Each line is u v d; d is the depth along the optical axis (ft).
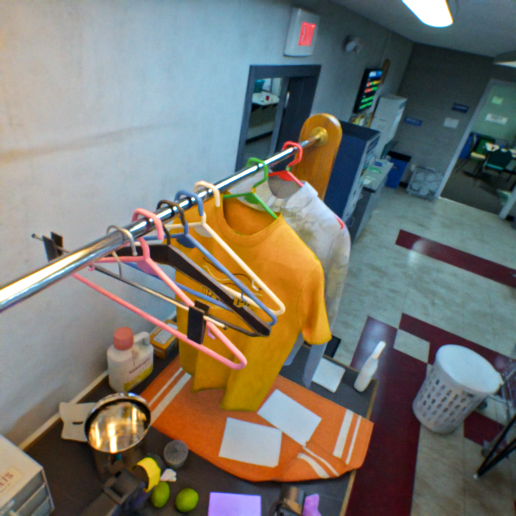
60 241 1.871
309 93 8.293
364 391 5.560
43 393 4.112
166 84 3.988
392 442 8.269
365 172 10.763
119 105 3.519
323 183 4.142
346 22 8.613
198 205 2.016
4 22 2.401
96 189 3.664
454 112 21.078
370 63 12.541
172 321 5.770
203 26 4.166
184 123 4.538
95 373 4.877
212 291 2.058
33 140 2.885
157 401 4.812
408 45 18.799
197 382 3.877
